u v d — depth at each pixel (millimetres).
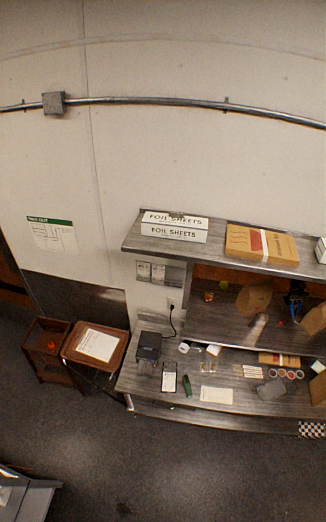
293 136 852
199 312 1681
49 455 1692
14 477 1038
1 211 1439
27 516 1154
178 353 1669
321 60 632
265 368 1583
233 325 1606
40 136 1047
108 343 1766
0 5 620
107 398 2156
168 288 1613
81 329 1845
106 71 811
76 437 1847
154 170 1085
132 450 1809
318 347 1467
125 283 1666
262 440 1877
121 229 1357
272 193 1041
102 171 1133
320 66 649
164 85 822
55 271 1745
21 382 2170
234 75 750
